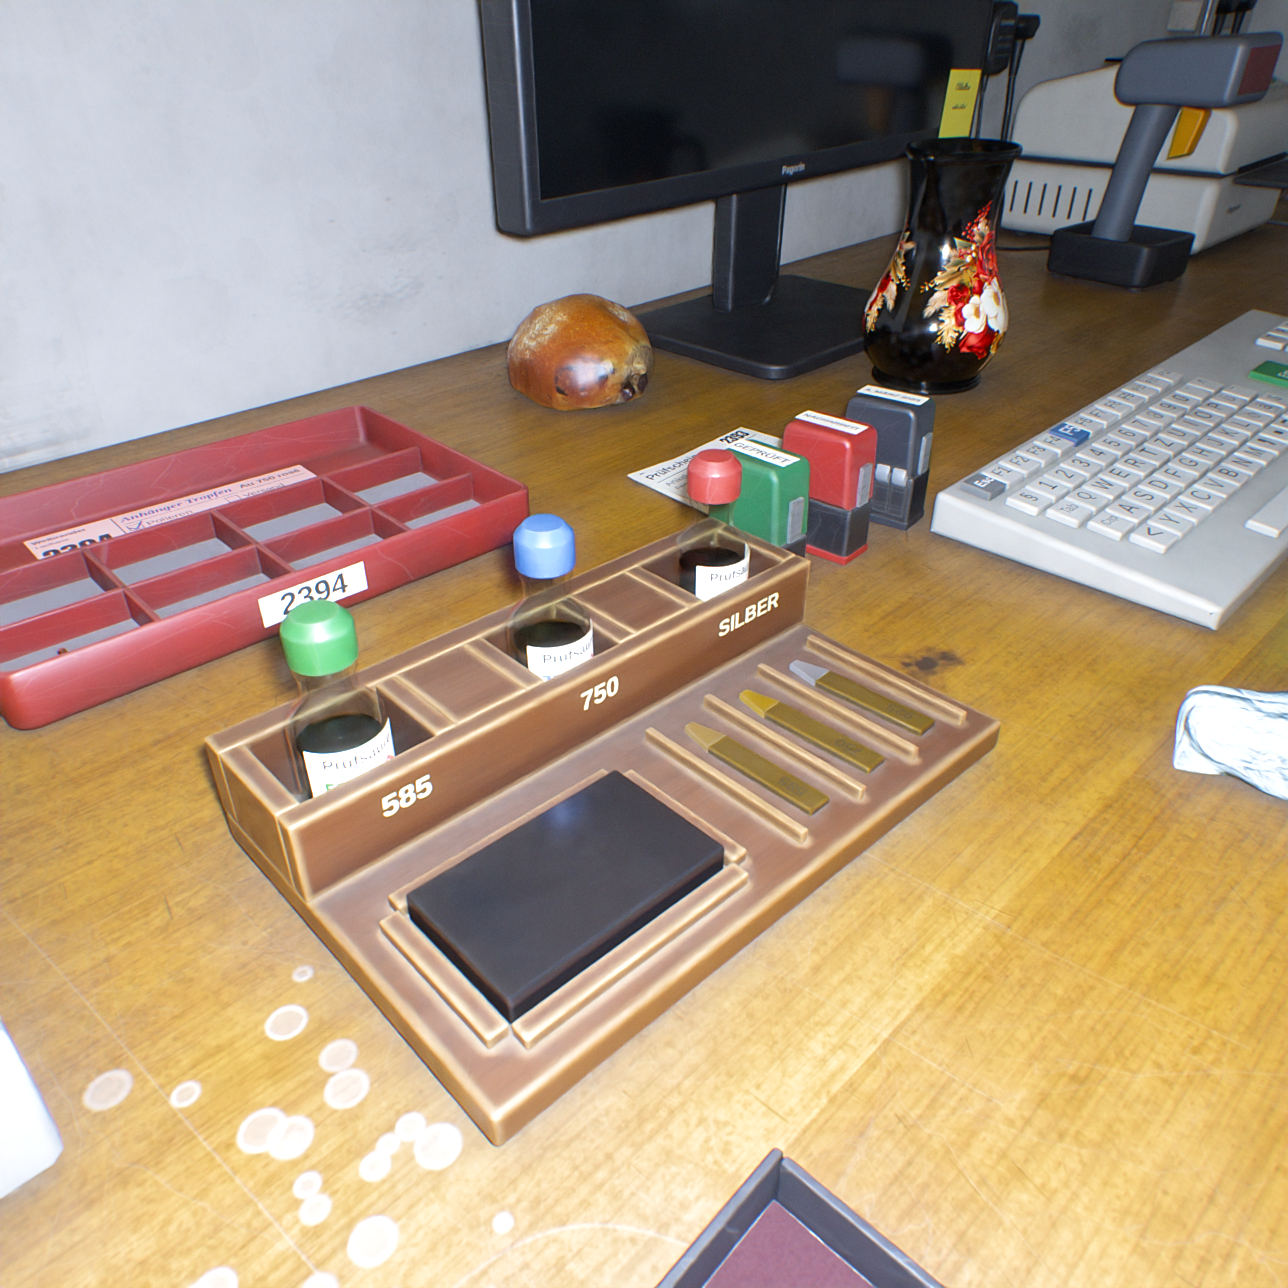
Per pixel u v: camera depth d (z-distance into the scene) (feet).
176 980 0.991
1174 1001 0.966
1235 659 1.439
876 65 2.624
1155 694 1.371
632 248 2.938
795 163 2.552
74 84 1.864
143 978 0.994
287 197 2.197
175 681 1.408
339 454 2.038
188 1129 0.865
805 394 2.354
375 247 2.380
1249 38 2.651
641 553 1.393
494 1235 0.791
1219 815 1.176
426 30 2.275
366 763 1.029
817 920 1.046
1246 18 5.249
